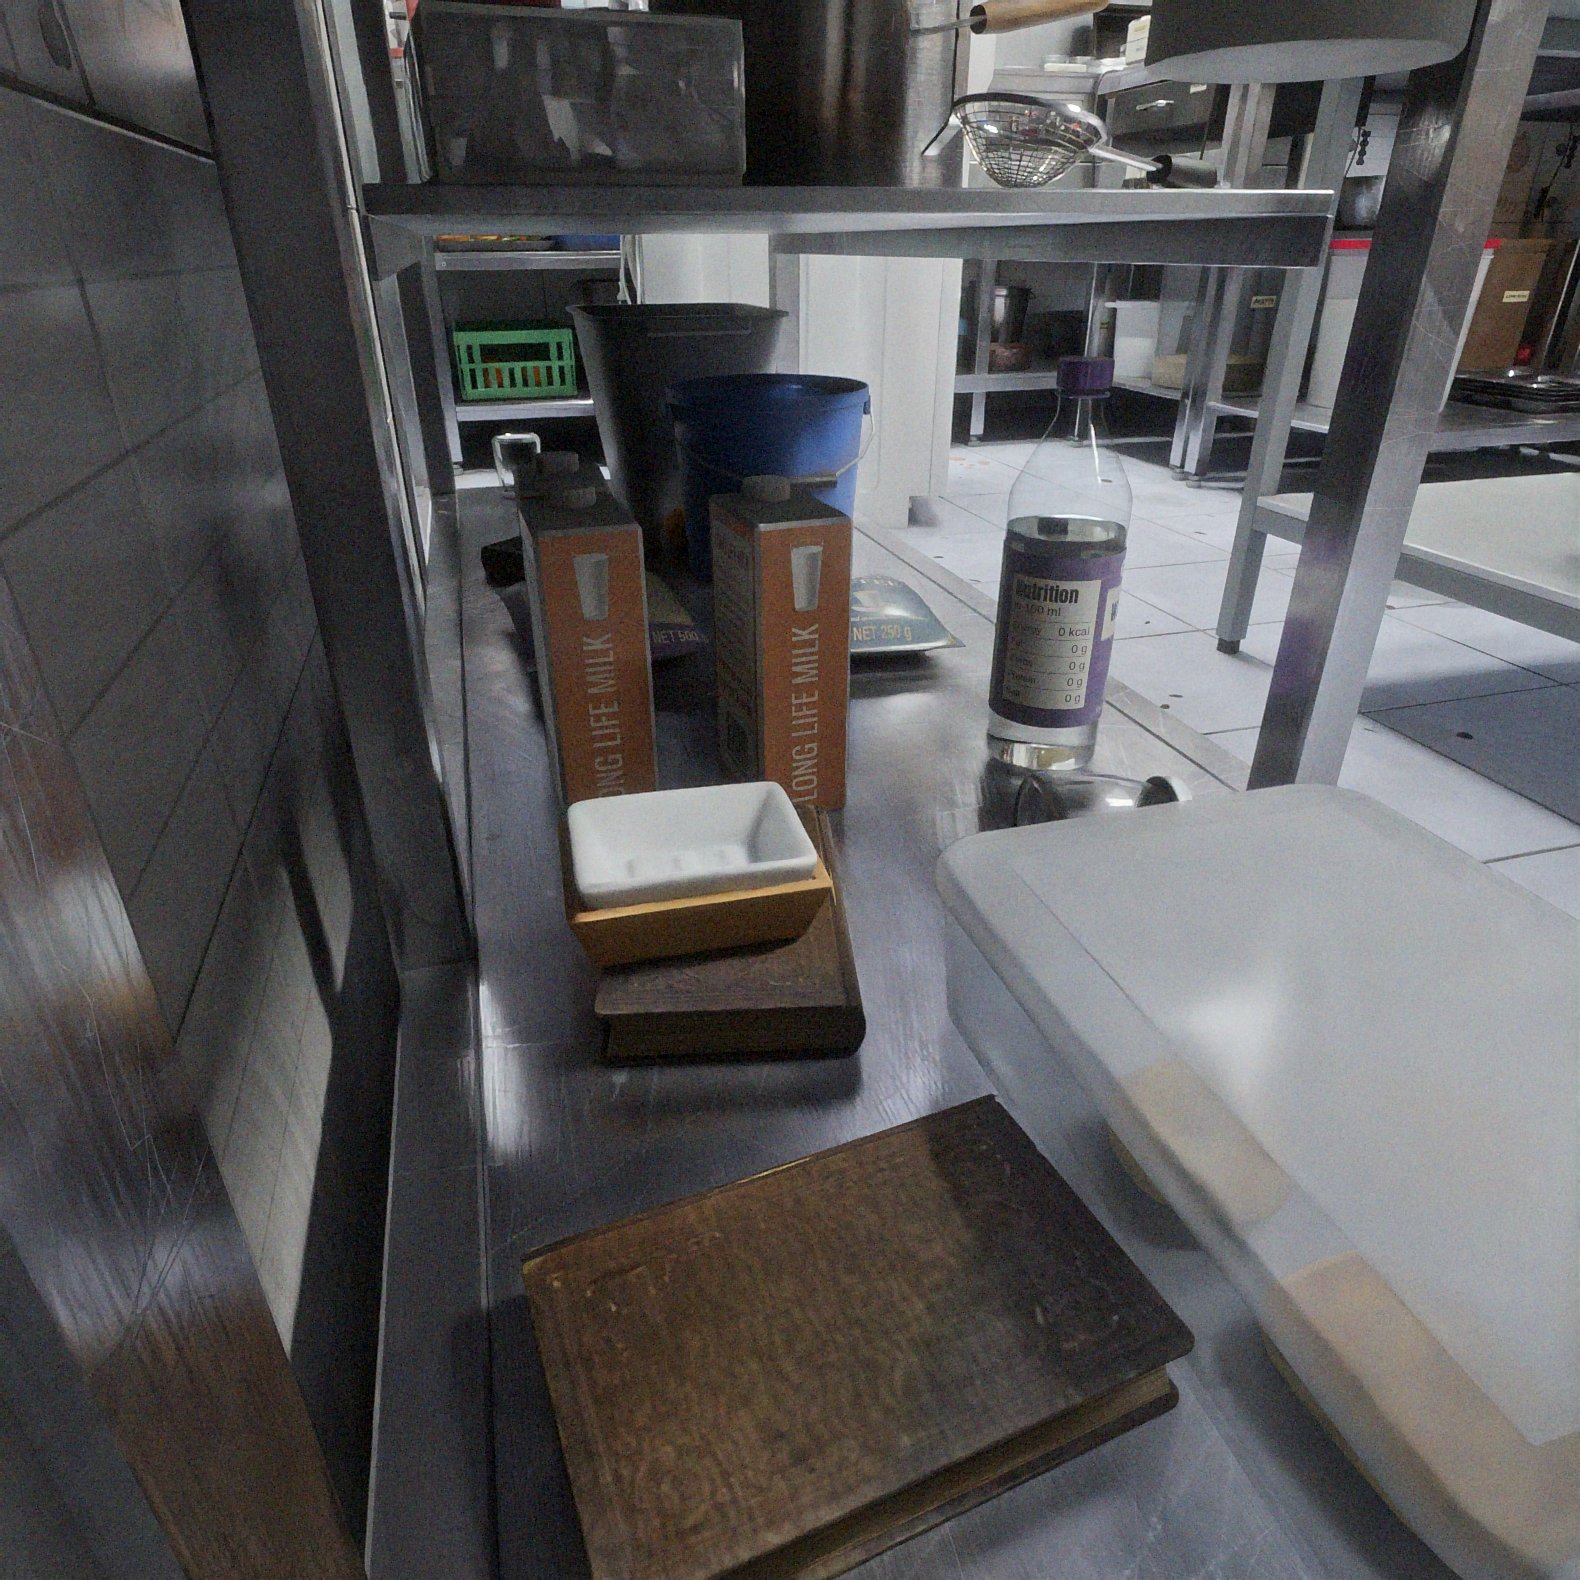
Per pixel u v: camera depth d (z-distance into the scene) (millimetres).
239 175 379
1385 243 544
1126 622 1649
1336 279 3135
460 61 454
